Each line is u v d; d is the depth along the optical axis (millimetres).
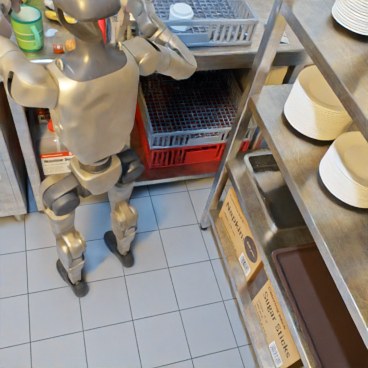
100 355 1593
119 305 1720
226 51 1387
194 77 2190
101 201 2010
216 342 1687
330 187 1075
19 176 1668
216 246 1953
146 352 1624
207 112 2040
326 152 1186
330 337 1198
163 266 1853
